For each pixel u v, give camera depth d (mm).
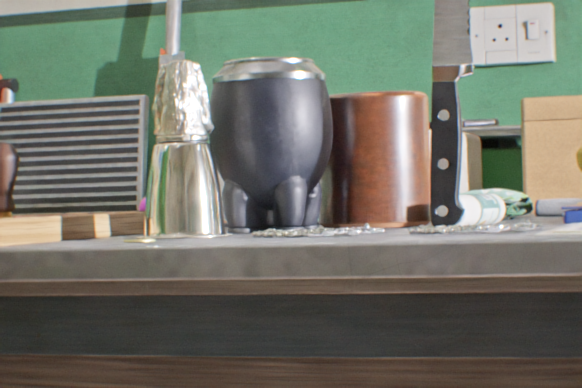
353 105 1034
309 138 980
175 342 834
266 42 2156
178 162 929
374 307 797
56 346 858
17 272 838
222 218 945
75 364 891
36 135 2173
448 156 949
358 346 800
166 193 927
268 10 2155
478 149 1654
